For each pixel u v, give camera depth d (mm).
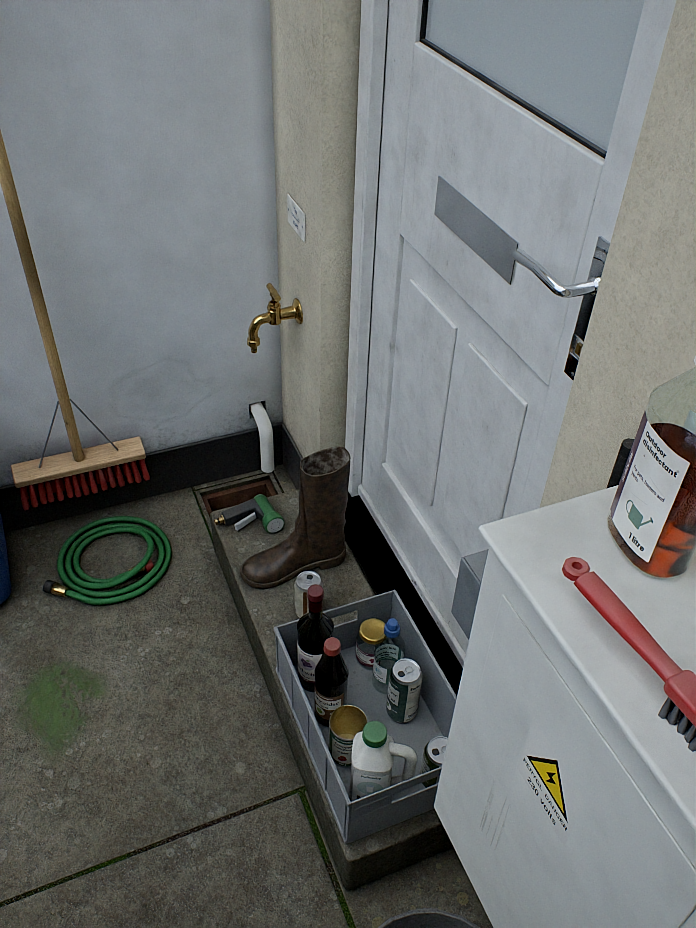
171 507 2355
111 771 1763
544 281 1063
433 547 1811
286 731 1797
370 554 2041
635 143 946
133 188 1805
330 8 1435
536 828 878
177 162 1805
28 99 1617
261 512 2089
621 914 750
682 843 638
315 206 1705
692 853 629
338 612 1726
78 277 1886
